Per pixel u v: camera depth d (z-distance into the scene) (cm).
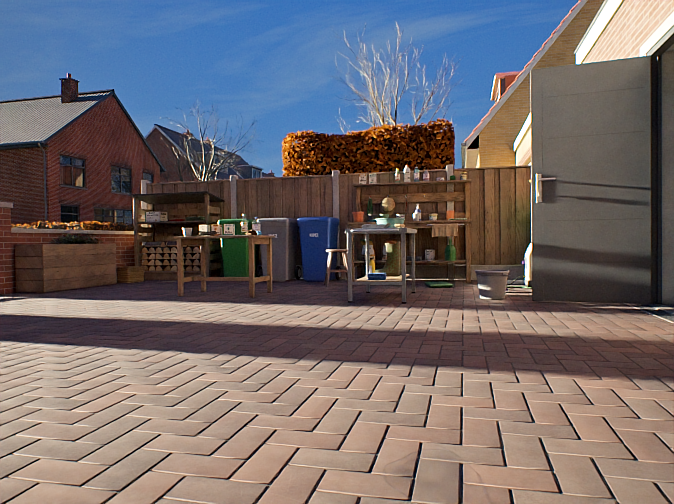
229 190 754.9
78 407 165.8
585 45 583.3
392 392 176.8
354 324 322.1
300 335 286.6
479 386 182.7
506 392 175.2
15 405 167.8
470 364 215.0
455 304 415.2
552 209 415.8
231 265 694.4
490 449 127.8
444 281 647.2
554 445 129.7
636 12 420.3
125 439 137.5
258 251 746.9
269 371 207.9
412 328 304.8
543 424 144.6
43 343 273.2
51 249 565.7
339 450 128.9
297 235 730.8
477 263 665.5
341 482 111.3
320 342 266.0
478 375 197.5
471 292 508.3
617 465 117.8
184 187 774.1
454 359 224.3
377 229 421.1
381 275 438.6
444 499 103.4
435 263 681.3
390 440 134.4
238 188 751.1
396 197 686.2
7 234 554.5
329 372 205.8
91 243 645.6
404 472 115.8
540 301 428.0
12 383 194.8
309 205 725.2
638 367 206.5
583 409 156.8
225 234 532.0
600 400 165.1
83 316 374.3
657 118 393.6
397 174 674.1
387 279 443.2
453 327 306.4
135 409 162.9
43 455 127.7
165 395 177.5
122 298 494.8
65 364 224.6
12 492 108.8
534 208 420.5
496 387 181.3
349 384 188.3
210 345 262.0
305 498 104.6
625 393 172.3
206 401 169.7
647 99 391.0
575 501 102.0
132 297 502.5
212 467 119.6
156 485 111.1
